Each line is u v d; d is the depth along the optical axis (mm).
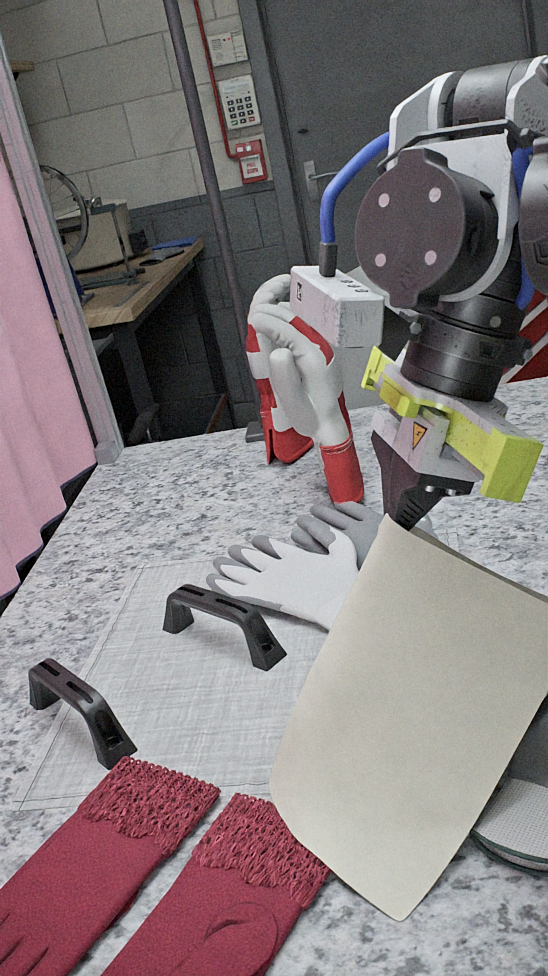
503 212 403
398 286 409
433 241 394
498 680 521
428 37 3047
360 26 3053
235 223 3264
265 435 1136
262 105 3065
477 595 515
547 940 464
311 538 898
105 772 666
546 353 2463
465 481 479
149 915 526
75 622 886
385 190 409
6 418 1065
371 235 417
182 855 576
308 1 3033
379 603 522
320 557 845
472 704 524
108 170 3226
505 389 1242
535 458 417
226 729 683
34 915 536
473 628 518
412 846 526
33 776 679
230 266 1168
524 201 350
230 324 3438
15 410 1077
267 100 3056
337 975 473
